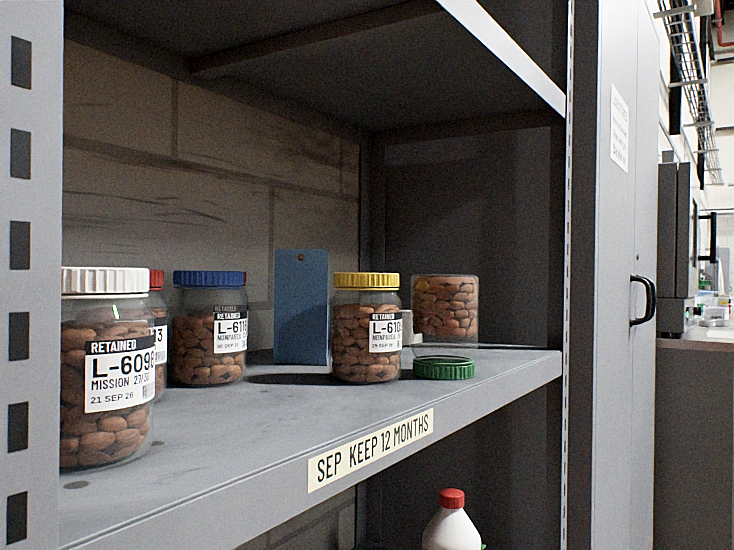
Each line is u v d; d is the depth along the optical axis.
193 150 0.864
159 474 0.367
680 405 1.893
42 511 0.257
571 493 1.100
